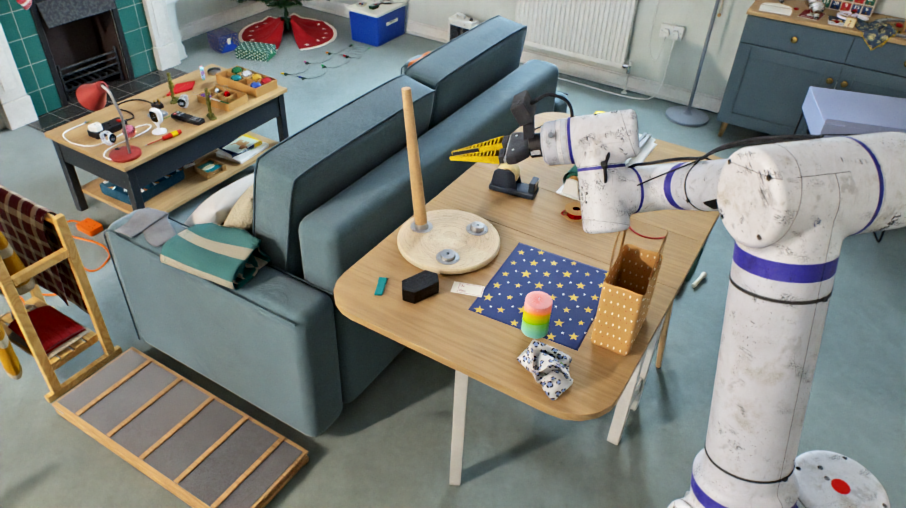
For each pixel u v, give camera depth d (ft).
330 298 6.702
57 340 7.947
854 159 2.824
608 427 7.932
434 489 7.209
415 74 8.137
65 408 7.652
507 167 7.188
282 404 7.288
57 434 7.592
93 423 7.490
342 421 7.868
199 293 6.997
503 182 7.267
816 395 8.432
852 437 7.940
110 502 6.961
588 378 5.272
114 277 9.736
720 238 11.013
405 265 6.296
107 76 14.573
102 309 9.206
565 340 5.591
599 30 14.909
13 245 8.014
